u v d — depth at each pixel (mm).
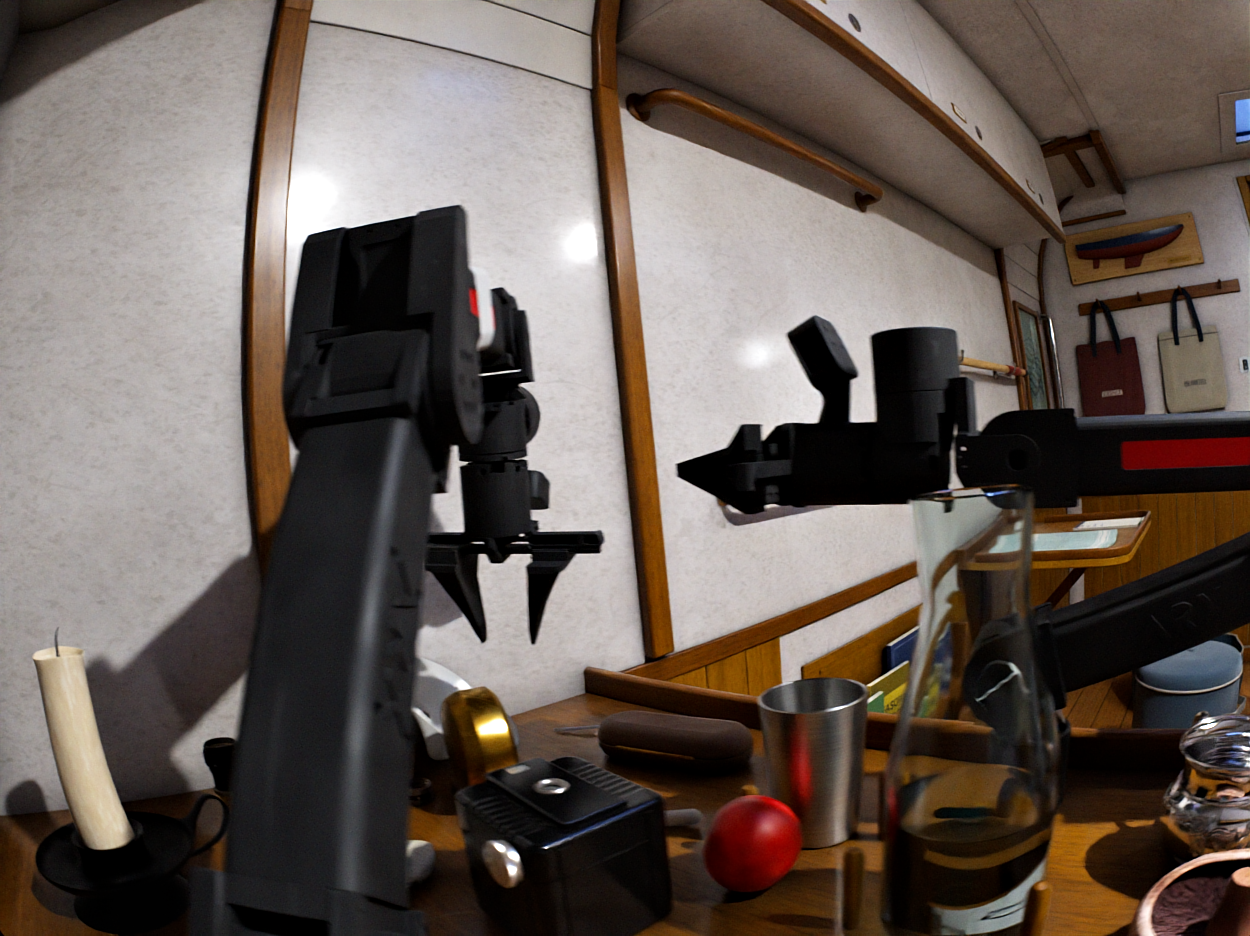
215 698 557
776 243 1234
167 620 534
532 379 577
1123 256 2324
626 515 935
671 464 999
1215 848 229
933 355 425
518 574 813
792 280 1256
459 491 770
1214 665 1235
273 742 188
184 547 555
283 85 615
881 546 1402
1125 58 1368
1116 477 358
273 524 603
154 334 543
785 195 1275
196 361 574
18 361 439
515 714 790
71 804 291
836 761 409
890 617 1415
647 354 985
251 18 596
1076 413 2591
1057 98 1686
